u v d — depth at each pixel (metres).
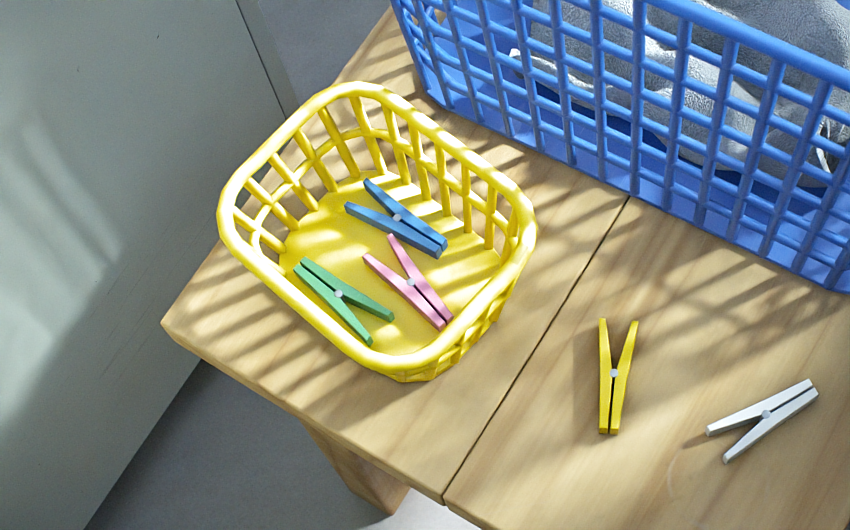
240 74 0.957
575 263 0.725
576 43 0.752
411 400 0.705
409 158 0.762
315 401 0.710
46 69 0.752
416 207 0.745
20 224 0.802
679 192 0.696
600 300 0.715
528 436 0.689
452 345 0.671
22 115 0.753
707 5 0.722
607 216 0.734
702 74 0.702
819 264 0.704
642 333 0.705
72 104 0.792
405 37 0.718
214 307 0.739
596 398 0.693
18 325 0.853
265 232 0.721
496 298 0.679
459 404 0.701
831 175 0.591
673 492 0.669
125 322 0.980
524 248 0.650
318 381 0.715
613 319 0.710
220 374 1.196
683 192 0.695
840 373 0.683
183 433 1.177
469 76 0.711
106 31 0.787
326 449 0.986
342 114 0.779
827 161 0.707
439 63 0.719
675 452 0.677
